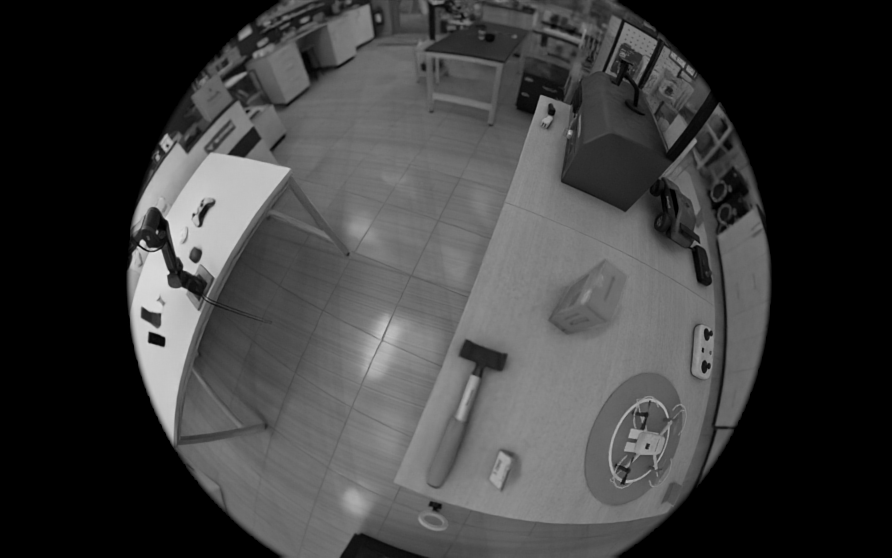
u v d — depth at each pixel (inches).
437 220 65.31
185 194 32.03
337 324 54.80
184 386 20.41
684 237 15.66
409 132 79.41
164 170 26.10
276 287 57.80
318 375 50.26
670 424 11.91
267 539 28.75
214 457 37.50
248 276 58.81
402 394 49.58
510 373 15.10
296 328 54.06
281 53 66.26
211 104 31.23
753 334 34.86
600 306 11.30
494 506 11.72
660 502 9.87
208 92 27.88
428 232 63.91
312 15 75.38
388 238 63.18
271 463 40.71
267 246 62.38
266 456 41.26
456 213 66.21
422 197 68.15
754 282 38.27
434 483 11.50
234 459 38.98
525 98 78.82
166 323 21.96
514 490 12.15
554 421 13.87
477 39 64.23
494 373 15.10
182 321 22.42
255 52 59.85
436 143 77.03
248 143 50.04
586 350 15.57
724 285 58.13
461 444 13.43
